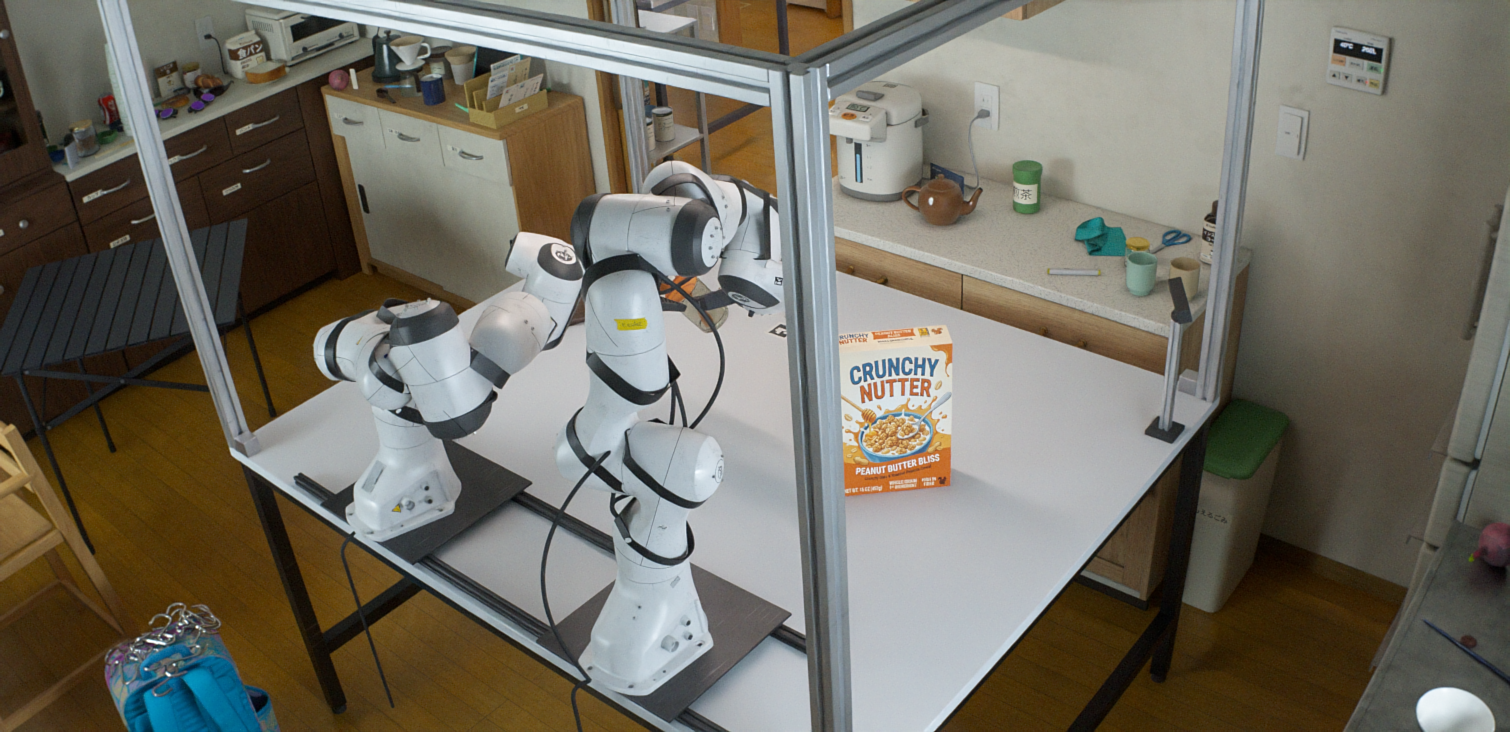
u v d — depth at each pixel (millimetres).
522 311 2036
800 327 1369
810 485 1482
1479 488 2102
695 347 2874
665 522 1905
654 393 1806
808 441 1450
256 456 2632
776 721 1944
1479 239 2592
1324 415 3051
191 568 3596
